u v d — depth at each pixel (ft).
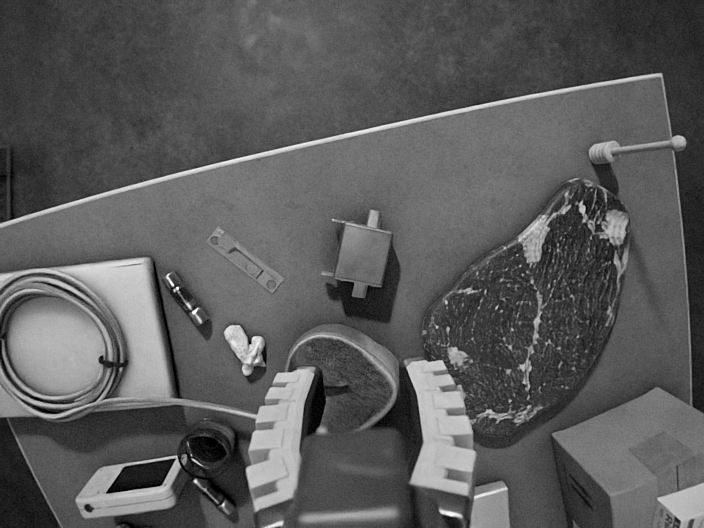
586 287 1.337
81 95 3.339
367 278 1.194
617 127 1.331
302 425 0.491
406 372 0.584
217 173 1.189
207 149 3.556
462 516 0.349
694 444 1.174
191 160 3.551
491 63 3.770
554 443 1.443
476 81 3.776
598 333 1.371
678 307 1.465
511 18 3.732
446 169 1.276
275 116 3.592
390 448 0.290
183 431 1.286
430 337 1.286
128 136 3.448
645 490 1.127
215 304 1.243
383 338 1.328
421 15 3.626
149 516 1.313
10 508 3.757
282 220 1.233
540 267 1.303
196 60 3.434
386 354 1.161
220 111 3.525
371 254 1.186
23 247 1.140
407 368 0.592
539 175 1.318
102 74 3.340
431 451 0.434
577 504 1.360
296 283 1.266
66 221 1.149
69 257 1.164
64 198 3.443
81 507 1.088
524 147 1.298
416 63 3.683
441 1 3.629
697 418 1.266
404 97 3.713
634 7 3.868
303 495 0.254
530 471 1.479
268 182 1.212
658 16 3.915
